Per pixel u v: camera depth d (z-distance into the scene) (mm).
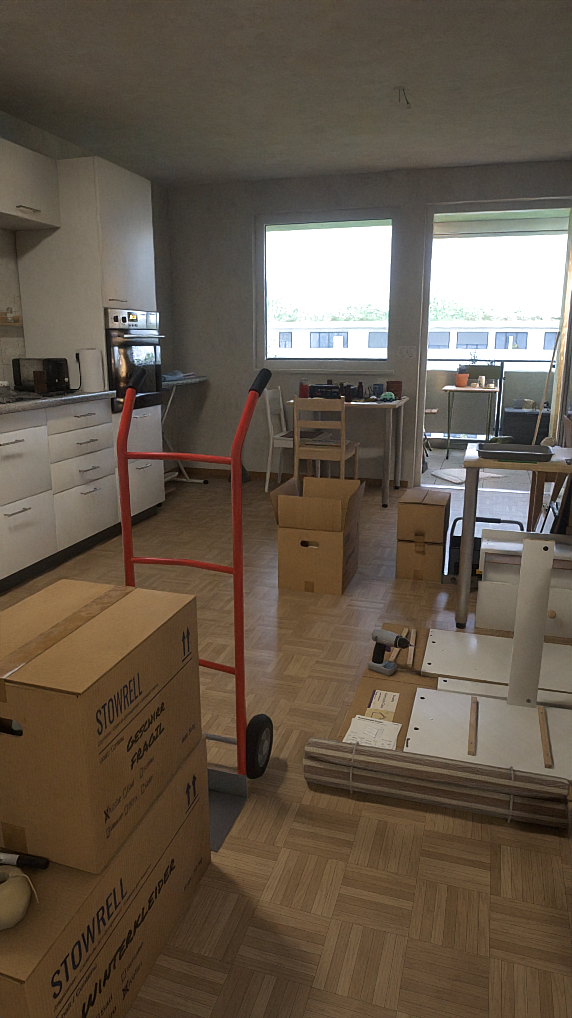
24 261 3699
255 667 2388
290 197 5062
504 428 6606
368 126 3802
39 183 3377
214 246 5337
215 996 1169
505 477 5771
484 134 3928
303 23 2554
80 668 1010
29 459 3111
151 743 1165
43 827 1033
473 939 1284
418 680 2284
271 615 2845
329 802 1681
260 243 5299
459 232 6797
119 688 1044
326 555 3040
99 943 1028
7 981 857
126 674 1063
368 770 1674
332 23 2553
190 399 5739
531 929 1305
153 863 1198
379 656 2336
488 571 2684
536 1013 1134
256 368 5563
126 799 1092
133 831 1119
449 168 4680
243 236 5246
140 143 4125
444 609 2908
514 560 2663
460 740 1909
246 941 1282
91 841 1008
